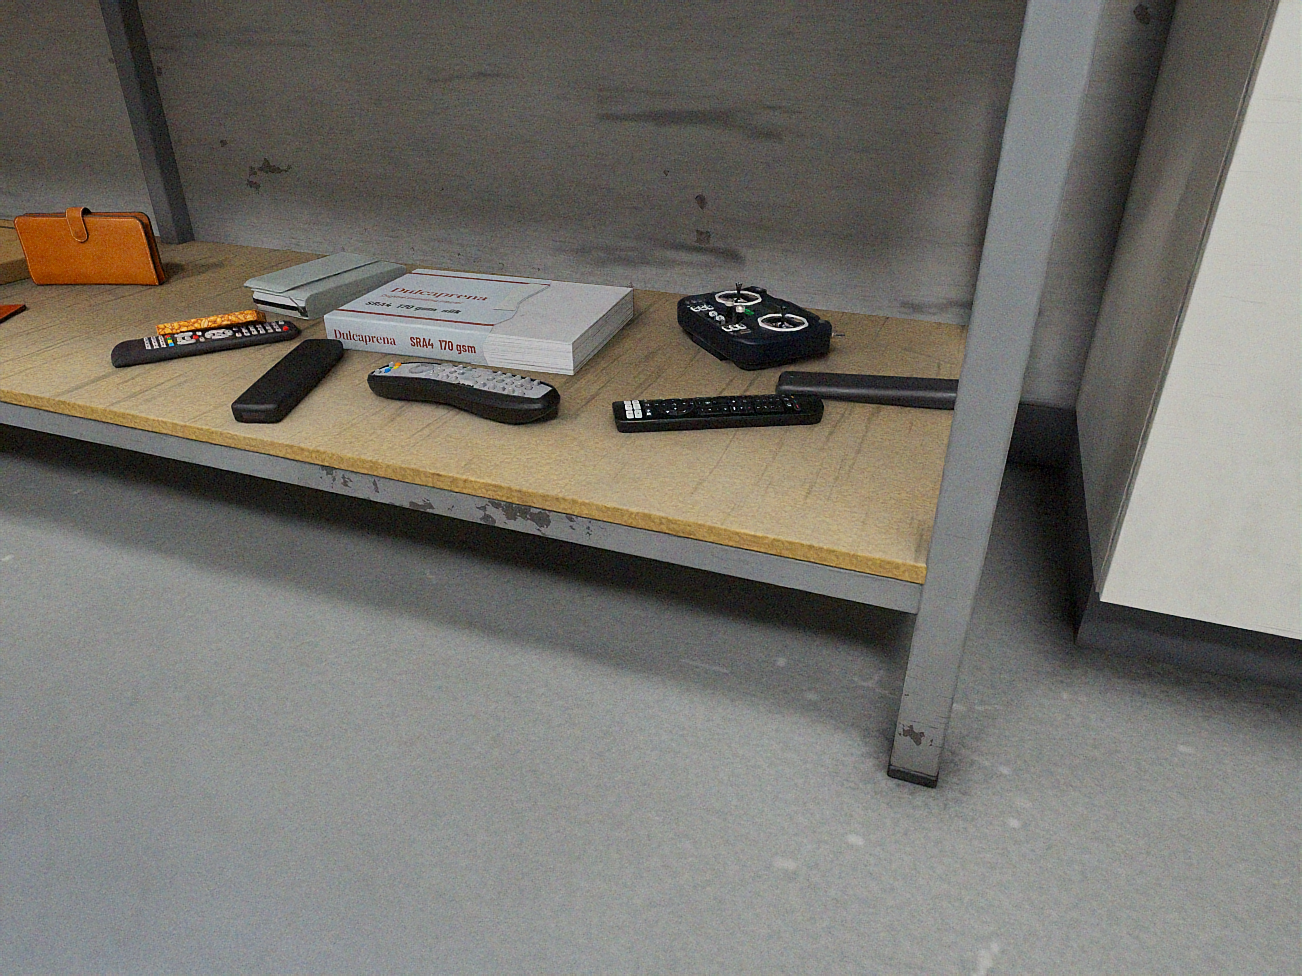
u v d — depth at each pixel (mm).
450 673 894
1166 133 915
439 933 645
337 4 1366
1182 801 753
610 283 1416
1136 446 780
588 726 829
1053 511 1181
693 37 1207
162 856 702
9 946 635
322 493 1218
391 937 642
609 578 1041
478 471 803
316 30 1398
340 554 1084
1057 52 496
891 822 733
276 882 682
